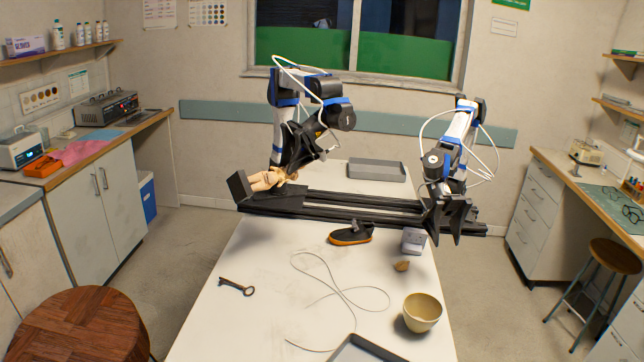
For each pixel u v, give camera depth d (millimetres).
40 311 1269
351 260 1043
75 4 1988
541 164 2083
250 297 884
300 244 1104
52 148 1752
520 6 1967
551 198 1929
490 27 2074
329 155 2660
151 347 1662
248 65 2559
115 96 2263
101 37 2160
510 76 2203
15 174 1440
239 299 875
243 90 2510
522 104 2276
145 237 2541
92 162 1740
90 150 1728
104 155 1844
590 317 1543
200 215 2874
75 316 1286
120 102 2238
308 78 898
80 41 1960
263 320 816
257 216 1240
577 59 2047
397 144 2552
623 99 1858
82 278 1695
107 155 1873
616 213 1357
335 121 844
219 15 2275
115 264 2026
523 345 1729
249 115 2576
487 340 1788
